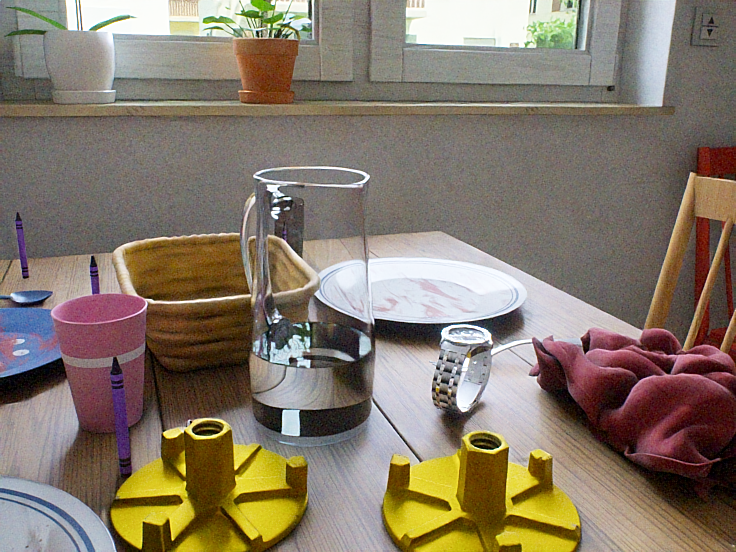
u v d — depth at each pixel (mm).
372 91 1480
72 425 549
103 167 1194
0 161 1135
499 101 1595
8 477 439
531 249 1557
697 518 447
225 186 1277
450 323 791
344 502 458
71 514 408
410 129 1374
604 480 488
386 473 492
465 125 1414
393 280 921
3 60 1224
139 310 557
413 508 445
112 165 1198
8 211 1160
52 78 1149
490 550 400
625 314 1712
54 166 1166
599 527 437
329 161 1334
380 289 882
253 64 1238
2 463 493
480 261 1055
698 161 1571
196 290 849
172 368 645
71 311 548
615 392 535
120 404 463
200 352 638
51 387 613
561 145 1508
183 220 1268
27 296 833
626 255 1660
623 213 1621
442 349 561
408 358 692
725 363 564
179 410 577
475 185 1461
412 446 529
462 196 1458
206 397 601
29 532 398
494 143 1449
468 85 1554
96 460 500
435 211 1445
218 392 611
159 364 666
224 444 436
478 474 425
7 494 427
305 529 430
